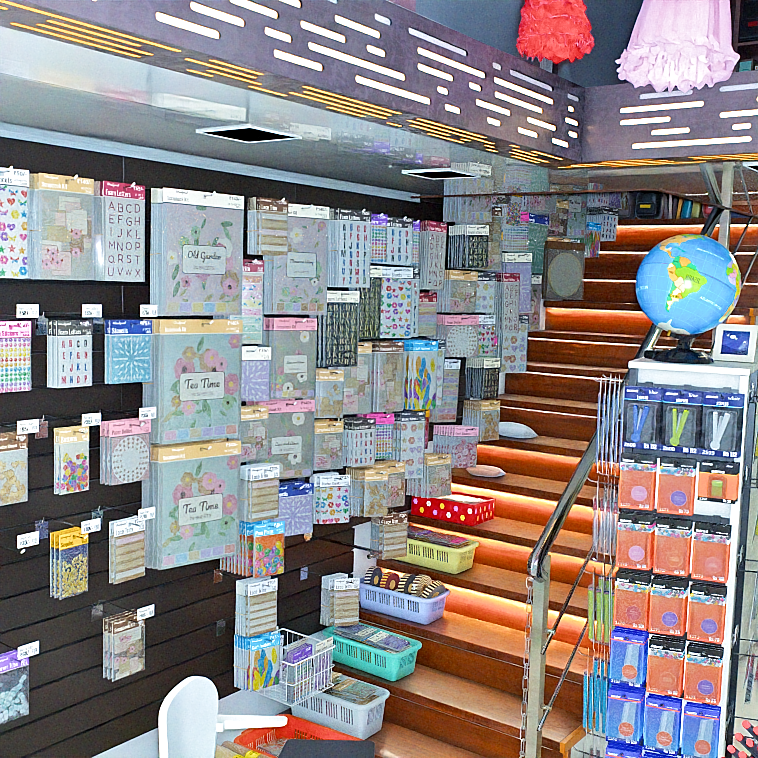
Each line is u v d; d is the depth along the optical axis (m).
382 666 3.737
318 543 3.869
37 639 2.836
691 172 3.066
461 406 4.681
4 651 2.750
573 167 3.005
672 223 5.528
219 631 3.447
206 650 3.406
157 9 1.558
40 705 2.863
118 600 3.068
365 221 3.563
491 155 2.823
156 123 2.436
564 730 3.353
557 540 4.006
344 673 3.818
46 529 2.797
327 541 3.743
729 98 2.607
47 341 2.647
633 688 2.836
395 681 3.722
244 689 3.316
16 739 2.806
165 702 2.385
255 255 3.443
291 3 1.816
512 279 4.533
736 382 2.707
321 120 2.312
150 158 3.051
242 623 3.279
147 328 2.871
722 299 2.731
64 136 2.716
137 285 3.047
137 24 1.529
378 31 2.035
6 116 2.402
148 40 1.571
